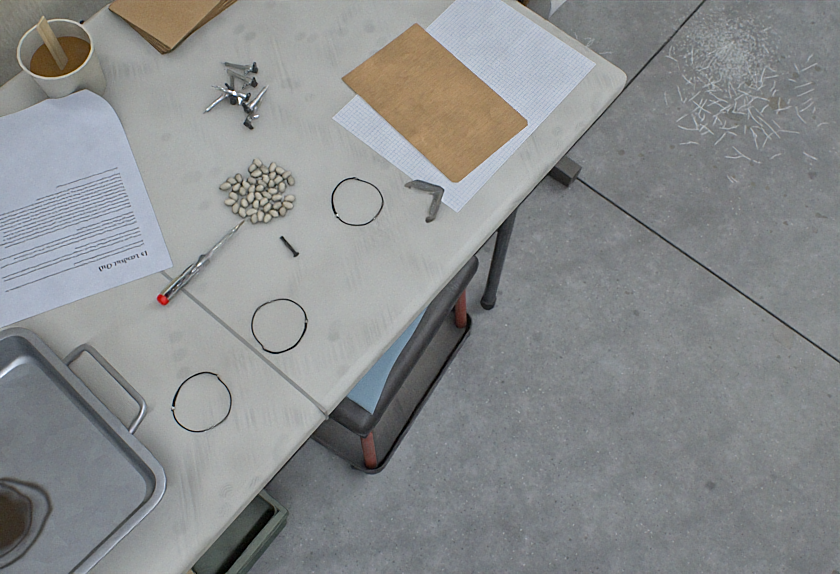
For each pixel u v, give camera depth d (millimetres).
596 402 1684
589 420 1669
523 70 1096
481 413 1668
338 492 1600
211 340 939
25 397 905
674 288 1787
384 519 1583
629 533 1588
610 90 1090
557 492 1613
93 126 1041
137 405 908
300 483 1604
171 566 846
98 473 876
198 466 884
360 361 936
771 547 1586
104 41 1093
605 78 1095
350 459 1501
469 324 1640
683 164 1908
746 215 1862
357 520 1581
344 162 1034
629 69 2007
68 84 996
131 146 1033
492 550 1568
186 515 865
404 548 1564
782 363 1729
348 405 1249
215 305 955
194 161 1028
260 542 1399
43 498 865
